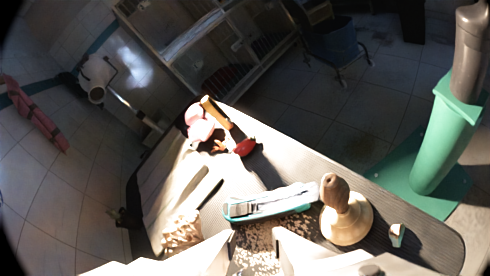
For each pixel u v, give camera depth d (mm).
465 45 132
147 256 375
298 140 1136
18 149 252
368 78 1090
